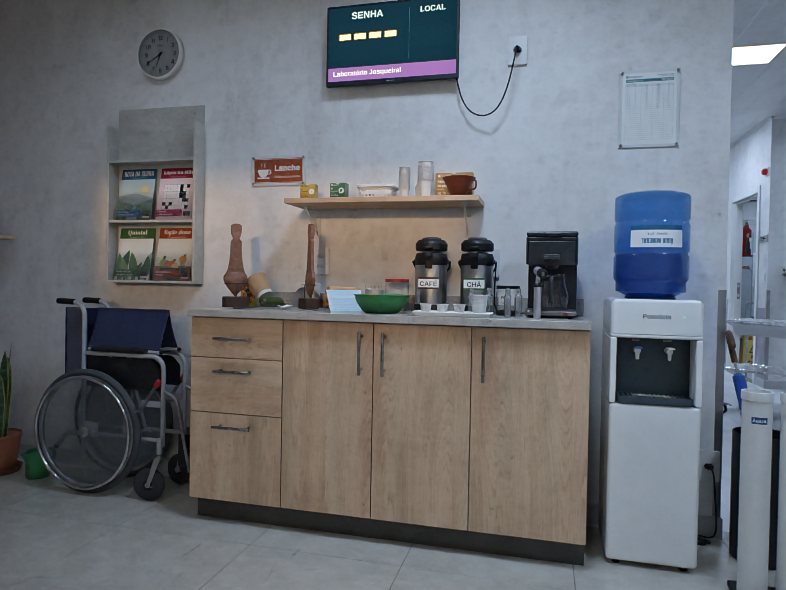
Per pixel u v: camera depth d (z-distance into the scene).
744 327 4.803
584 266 2.564
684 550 2.137
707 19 2.433
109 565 2.128
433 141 2.725
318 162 2.868
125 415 2.731
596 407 2.558
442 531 2.323
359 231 2.819
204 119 3.018
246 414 2.461
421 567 2.156
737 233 7.296
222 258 3.004
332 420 2.365
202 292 3.035
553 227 2.595
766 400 1.923
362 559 2.210
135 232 3.108
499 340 2.196
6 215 3.343
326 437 2.372
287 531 2.445
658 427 2.154
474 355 2.220
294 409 2.406
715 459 2.432
